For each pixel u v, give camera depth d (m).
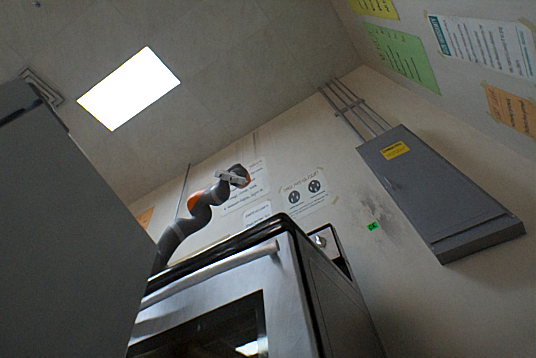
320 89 2.506
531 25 0.704
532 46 0.740
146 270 0.431
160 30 2.269
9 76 2.401
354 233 1.271
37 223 0.286
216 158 2.781
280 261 0.620
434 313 0.892
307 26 2.310
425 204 1.096
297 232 0.719
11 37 2.248
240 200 1.988
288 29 2.314
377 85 2.096
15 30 2.223
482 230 0.925
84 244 0.334
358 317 0.745
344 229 1.317
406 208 1.131
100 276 0.342
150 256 0.452
